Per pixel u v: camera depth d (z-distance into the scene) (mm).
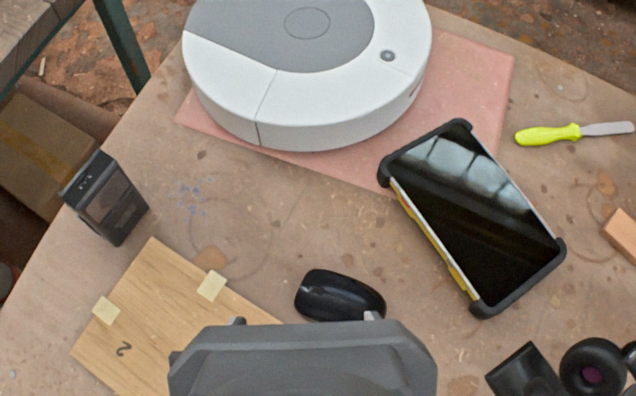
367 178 592
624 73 1724
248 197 578
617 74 1718
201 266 541
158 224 560
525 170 606
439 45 685
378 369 174
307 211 573
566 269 552
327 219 570
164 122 617
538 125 636
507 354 510
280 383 128
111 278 531
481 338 517
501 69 672
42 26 637
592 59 1741
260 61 577
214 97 554
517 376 492
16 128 1160
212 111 587
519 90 659
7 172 1107
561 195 593
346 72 564
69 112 1335
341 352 191
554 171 607
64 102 1350
